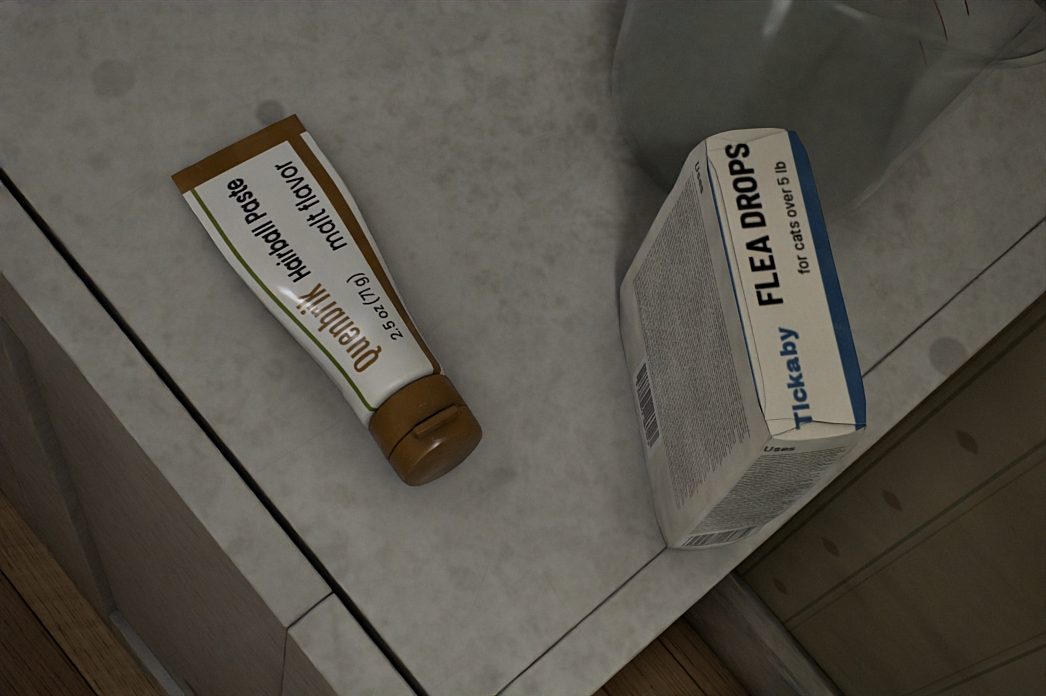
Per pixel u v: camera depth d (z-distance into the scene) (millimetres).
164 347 525
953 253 573
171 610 833
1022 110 596
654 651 1310
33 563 1270
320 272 525
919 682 1083
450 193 556
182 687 1080
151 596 873
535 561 518
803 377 425
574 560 520
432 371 508
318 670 501
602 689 1295
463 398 532
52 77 551
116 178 542
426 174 557
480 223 553
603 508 526
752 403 426
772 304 431
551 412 535
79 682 1246
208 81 558
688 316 470
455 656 505
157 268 533
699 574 523
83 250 532
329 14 572
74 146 544
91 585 1056
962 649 1007
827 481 539
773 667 1231
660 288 495
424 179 556
